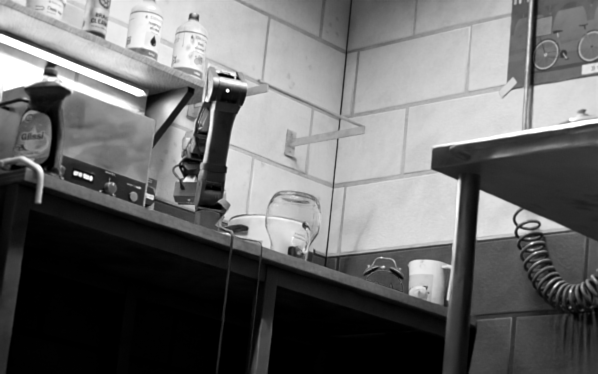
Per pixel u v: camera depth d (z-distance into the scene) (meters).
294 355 4.412
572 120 2.357
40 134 3.135
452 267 2.430
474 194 2.452
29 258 3.677
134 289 3.909
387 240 4.402
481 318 4.084
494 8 4.341
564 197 2.546
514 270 4.046
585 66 4.048
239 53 4.377
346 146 4.622
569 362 3.842
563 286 3.827
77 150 3.295
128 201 3.385
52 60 3.823
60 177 3.250
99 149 3.341
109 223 3.207
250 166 4.362
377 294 3.790
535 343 3.934
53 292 3.793
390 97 4.543
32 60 3.820
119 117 3.394
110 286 3.856
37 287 3.759
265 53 4.461
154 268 3.739
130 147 3.409
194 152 3.814
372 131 4.560
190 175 3.858
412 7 4.577
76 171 3.283
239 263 3.480
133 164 3.410
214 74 3.612
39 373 3.733
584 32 4.079
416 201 4.361
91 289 3.884
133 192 3.392
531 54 4.193
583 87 4.040
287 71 4.521
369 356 4.333
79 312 3.847
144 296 3.937
